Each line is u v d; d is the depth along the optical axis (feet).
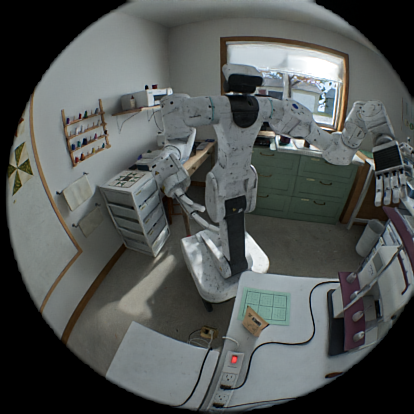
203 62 5.690
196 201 7.811
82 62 2.319
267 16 3.877
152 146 6.294
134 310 3.583
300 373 0.945
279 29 4.219
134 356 1.127
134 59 4.057
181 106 1.648
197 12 3.743
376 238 4.086
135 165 5.138
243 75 1.505
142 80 4.803
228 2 2.993
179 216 6.921
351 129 1.294
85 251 3.653
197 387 0.913
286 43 4.535
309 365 1.006
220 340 3.099
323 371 0.862
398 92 3.494
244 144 2.083
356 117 1.160
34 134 1.809
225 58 5.435
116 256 4.880
